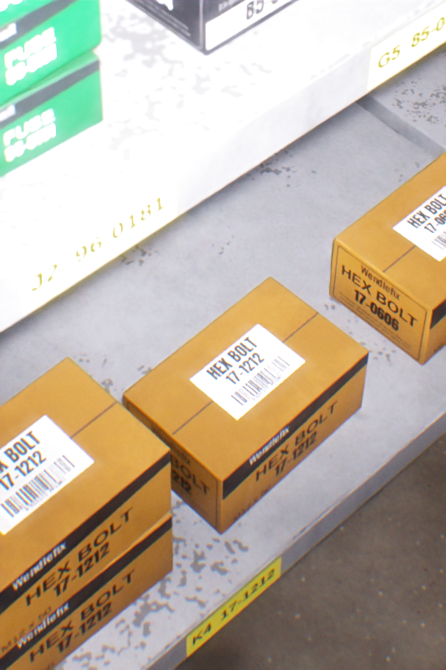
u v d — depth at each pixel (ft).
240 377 2.800
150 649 2.578
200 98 1.880
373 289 3.065
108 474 2.409
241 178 3.492
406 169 3.523
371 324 3.136
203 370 2.812
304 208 3.418
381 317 3.093
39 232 1.695
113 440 2.460
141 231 1.806
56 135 1.789
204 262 3.284
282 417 2.731
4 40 1.644
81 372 2.569
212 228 3.365
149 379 2.795
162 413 2.735
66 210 1.723
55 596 2.398
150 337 3.117
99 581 2.494
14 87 1.699
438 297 2.963
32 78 1.715
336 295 3.188
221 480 2.628
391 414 2.971
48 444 2.451
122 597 2.595
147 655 2.569
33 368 3.050
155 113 1.857
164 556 2.633
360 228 3.108
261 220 3.386
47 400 2.522
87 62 1.760
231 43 1.967
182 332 3.128
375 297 3.074
